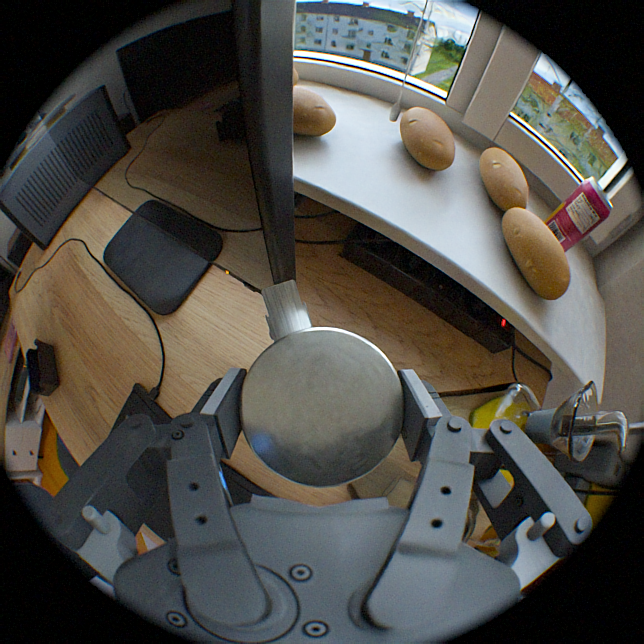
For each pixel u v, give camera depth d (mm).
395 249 311
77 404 254
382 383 95
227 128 59
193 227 154
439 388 304
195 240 177
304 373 95
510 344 282
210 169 84
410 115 227
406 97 302
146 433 59
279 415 90
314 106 215
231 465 261
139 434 57
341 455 86
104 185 193
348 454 86
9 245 360
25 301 291
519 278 225
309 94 215
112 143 95
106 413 259
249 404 90
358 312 329
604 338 216
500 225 247
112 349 290
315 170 247
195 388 286
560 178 217
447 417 70
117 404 267
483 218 247
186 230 168
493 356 321
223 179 87
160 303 304
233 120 55
